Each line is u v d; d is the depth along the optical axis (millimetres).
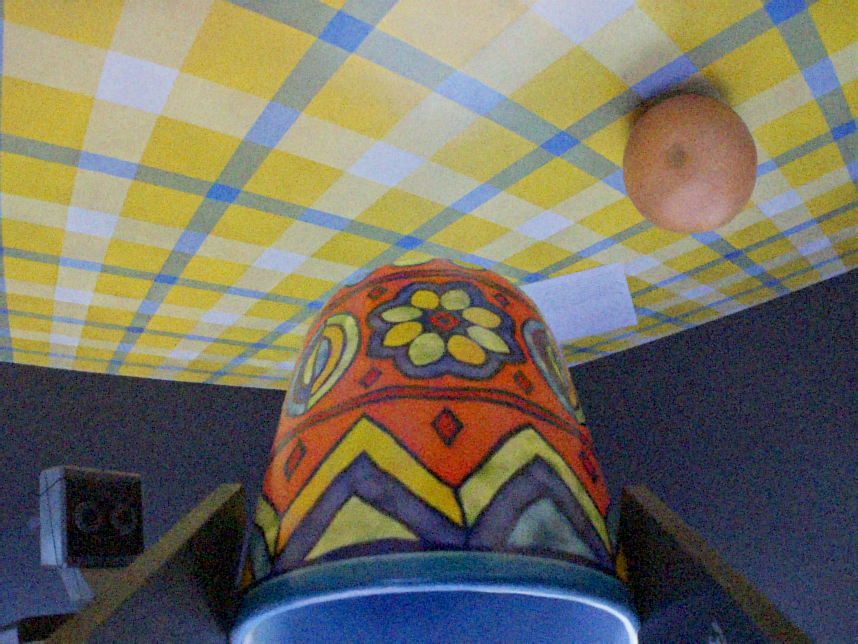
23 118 199
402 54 205
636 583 90
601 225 367
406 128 252
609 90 233
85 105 202
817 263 473
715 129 206
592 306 535
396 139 259
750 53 206
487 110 244
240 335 520
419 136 259
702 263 450
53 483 183
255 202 299
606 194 326
